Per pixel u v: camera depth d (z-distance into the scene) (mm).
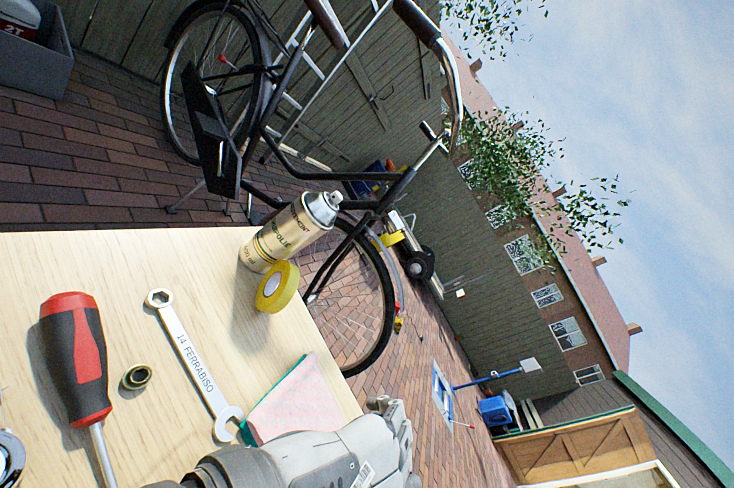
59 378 132
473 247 4438
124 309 195
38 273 157
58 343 135
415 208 4767
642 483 3600
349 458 110
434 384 2347
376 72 1788
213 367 234
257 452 94
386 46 1594
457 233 4518
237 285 310
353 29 1351
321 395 318
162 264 241
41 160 590
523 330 4271
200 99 823
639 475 3617
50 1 655
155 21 878
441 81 2462
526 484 3029
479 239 4379
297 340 352
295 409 273
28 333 139
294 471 97
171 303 230
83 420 132
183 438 184
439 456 1675
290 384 278
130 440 157
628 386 3399
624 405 3237
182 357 211
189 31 895
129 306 199
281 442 108
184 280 253
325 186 2556
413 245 3857
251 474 81
